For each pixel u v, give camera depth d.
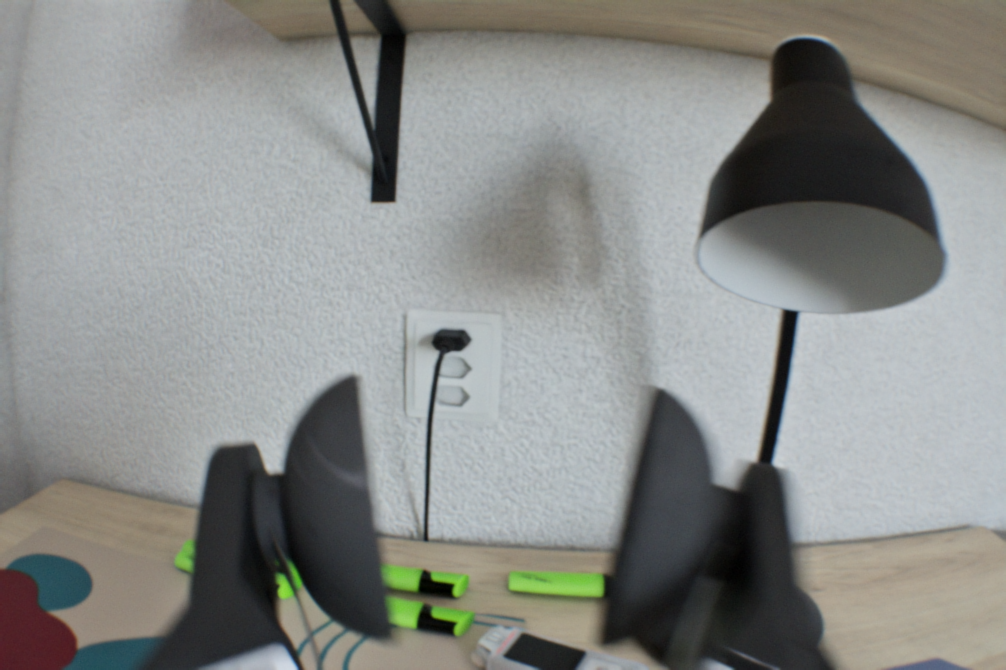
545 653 0.390
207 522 0.066
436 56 0.526
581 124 0.529
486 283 0.561
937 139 0.495
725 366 0.558
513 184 0.544
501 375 0.575
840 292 0.306
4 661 0.284
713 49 0.501
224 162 0.557
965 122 0.486
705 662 0.055
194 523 0.574
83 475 0.638
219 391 0.600
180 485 0.625
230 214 0.566
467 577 0.506
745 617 0.057
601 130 0.529
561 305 0.560
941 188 0.505
